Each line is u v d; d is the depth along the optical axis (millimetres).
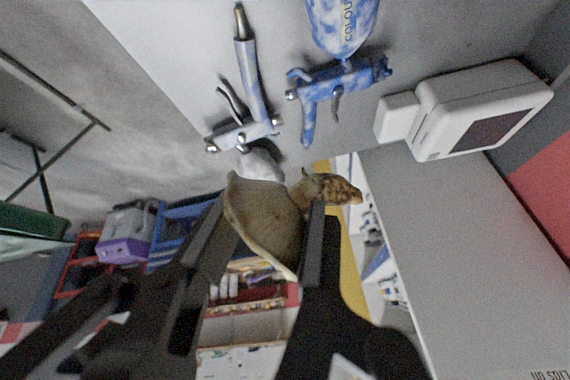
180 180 2079
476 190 465
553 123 353
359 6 203
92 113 1325
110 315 62
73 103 1232
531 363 328
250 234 71
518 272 382
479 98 324
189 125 1495
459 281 398
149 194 2241
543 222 405
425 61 346
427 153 400
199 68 314
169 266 67
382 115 396
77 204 2252
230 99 366
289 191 94
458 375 342
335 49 244
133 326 55
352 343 53
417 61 344
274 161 485
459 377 341
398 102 379
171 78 323
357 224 1291
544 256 384
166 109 1360
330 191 91
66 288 2427
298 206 91
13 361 52
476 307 375
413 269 426
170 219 2862
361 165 567
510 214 427
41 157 1601
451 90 342
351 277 1432
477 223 435
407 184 510
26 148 1509
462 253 417
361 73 299
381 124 410
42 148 1526
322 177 92
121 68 1113
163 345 54
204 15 259
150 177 1980
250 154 429
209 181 2154
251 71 299
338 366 1765
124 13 249
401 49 324
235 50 285
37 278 3101
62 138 1468
